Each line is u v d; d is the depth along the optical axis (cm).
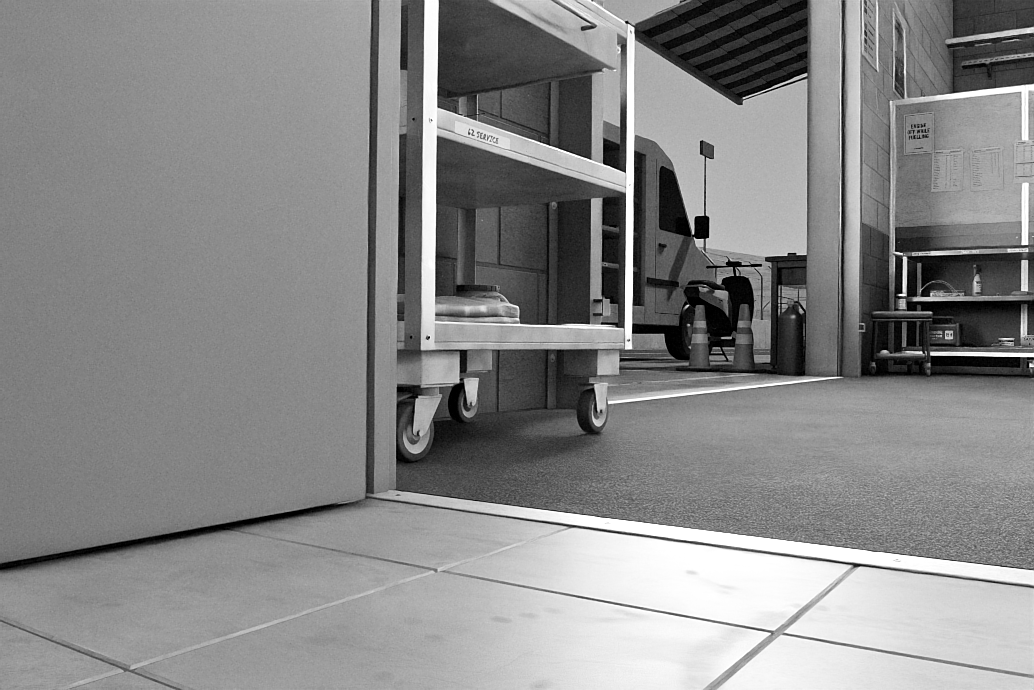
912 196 653.3
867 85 602.3
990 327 625.0
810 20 550.7
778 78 893.6
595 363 192.0
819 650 58.8
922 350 590.5
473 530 95.9
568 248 267.9
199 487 90.8
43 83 77.2
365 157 109.1
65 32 78.6
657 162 944.1
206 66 90.6
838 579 77.2
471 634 61.8
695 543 90.4
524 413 250.6
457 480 129.9
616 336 195.2
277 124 98.2
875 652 58.3
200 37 90.0
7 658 55.0
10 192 75.1
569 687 52.3
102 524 82.3
